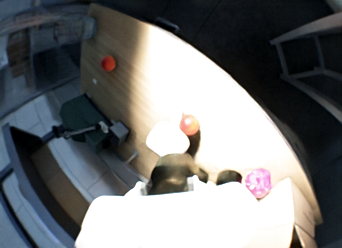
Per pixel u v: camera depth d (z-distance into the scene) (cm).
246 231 7.0
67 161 54.0
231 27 76.2
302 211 19.0
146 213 10.7
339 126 50.7
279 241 13.5
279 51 54.8
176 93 33.3
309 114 72.2
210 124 33.1
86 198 49.0
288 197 22.0
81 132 48.6
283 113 88.2
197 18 83.8
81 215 41.7
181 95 32.9
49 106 62.5
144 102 40.7
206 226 8.4
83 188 51.3
